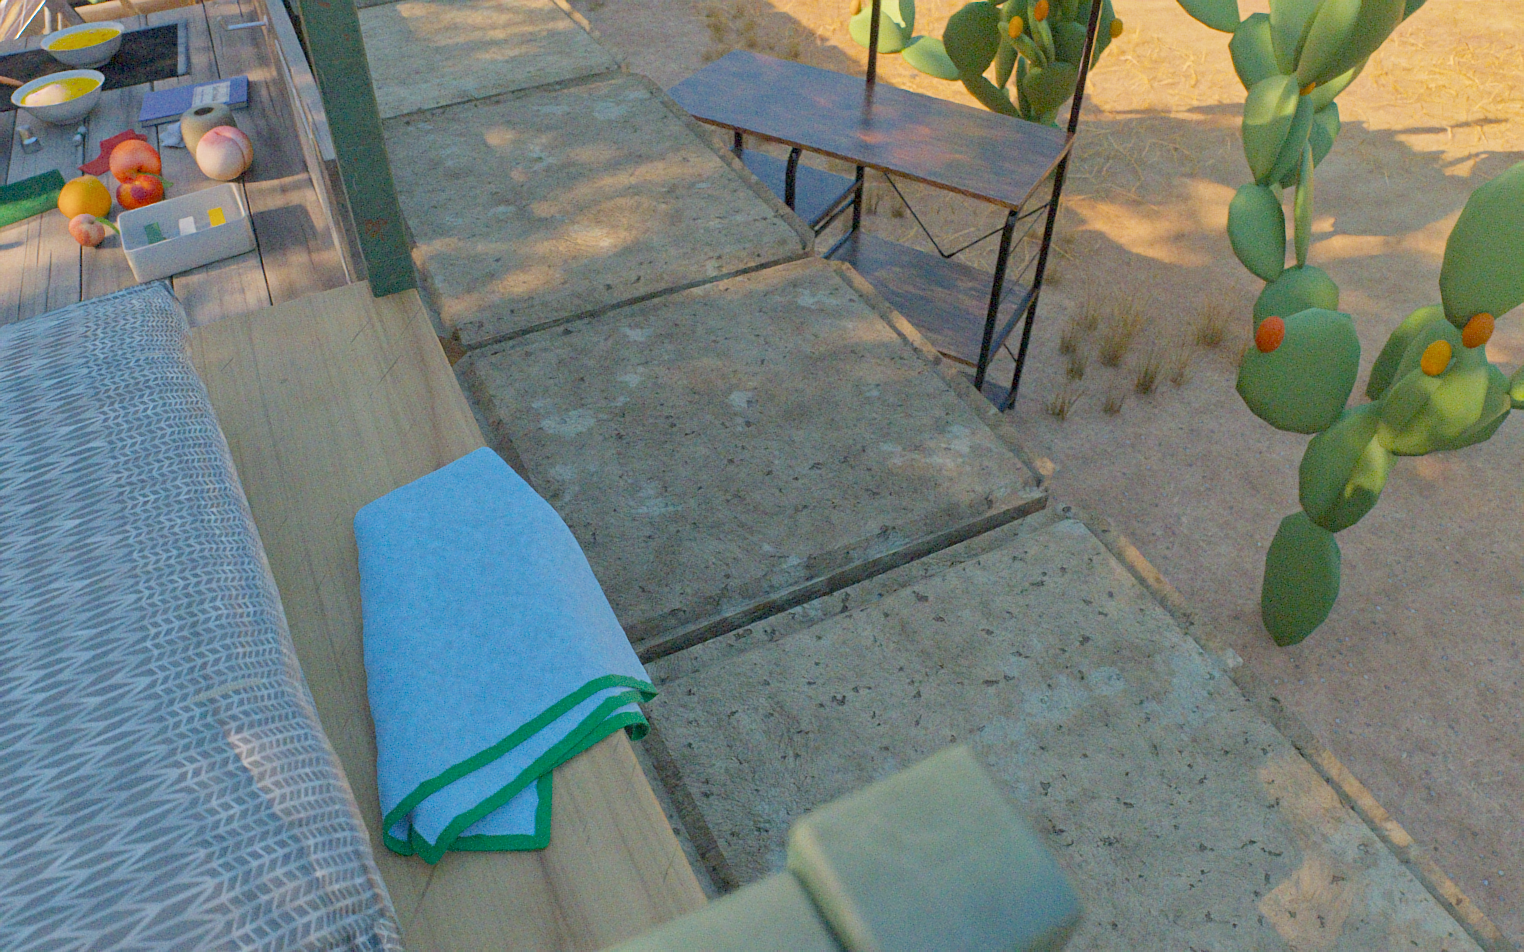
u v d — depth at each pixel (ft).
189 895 0.918
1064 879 0.427
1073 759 2.135
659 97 4.467
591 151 4.024
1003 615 2.407
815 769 2.118
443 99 4.432
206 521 1.260
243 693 1.067
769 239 3.560
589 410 2.913
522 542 1.665
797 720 2.202
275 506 1.757
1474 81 13.757
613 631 1.665
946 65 10.837
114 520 1.241
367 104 1.928
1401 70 13.868
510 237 3.563
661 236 3.573
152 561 1.187
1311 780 2.088
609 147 4.048
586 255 3.484
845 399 2.956
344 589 1.628
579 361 3.069
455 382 2.003
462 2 5.303
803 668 2.298
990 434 2.865
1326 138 9.486
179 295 4.407
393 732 1.386
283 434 1.891
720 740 2.167
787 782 2.097
